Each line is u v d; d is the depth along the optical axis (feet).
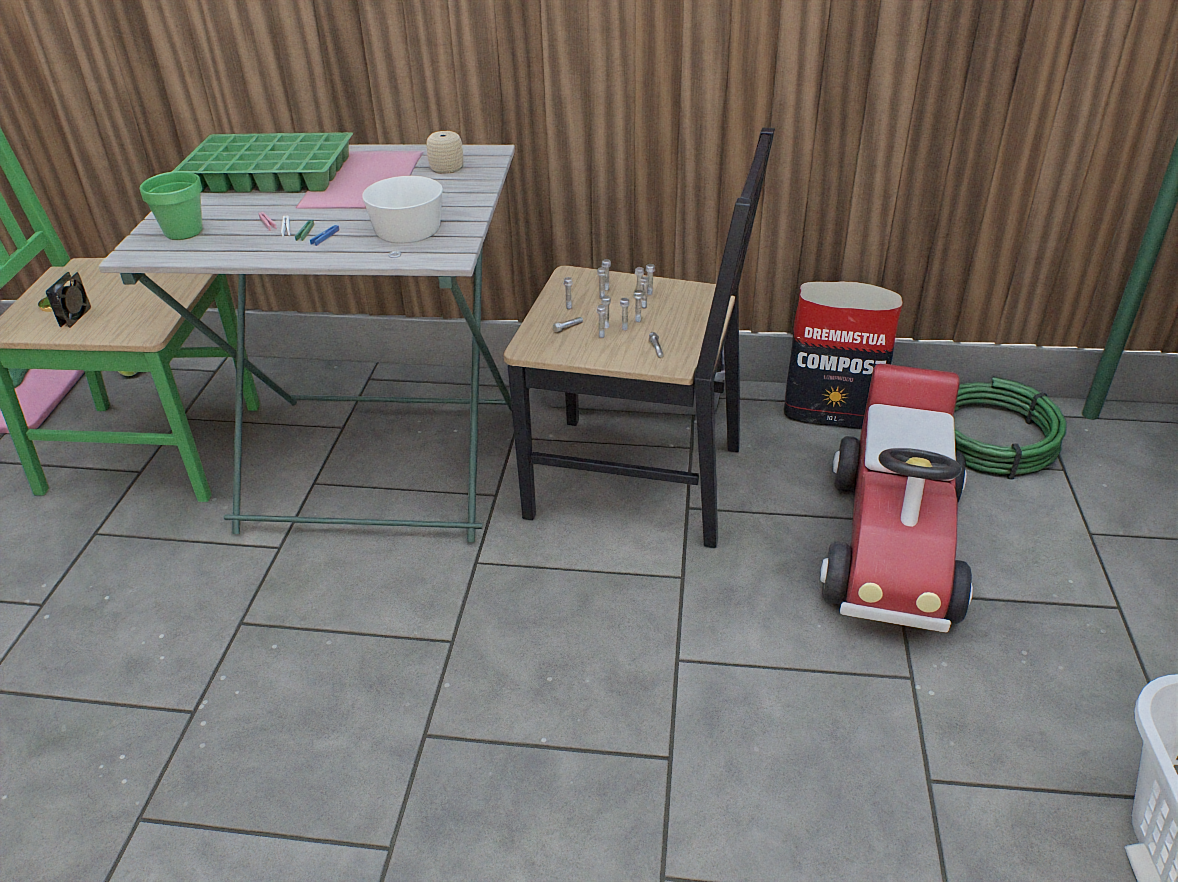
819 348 7.873
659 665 6.338
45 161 8.365
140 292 7.387
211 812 5.559
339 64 7.544
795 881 5.169
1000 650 6.367
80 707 6.158
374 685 6.260
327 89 7.700
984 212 7.640
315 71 7.614
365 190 6.011
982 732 5.874
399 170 6.858
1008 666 6.262
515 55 7.344
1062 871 5.165
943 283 8.065
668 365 6.430
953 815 5.447
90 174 8.395
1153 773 4.968
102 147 8.238
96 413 8.701
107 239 8.781
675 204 7.942
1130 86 6.923
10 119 8.169
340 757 5.839
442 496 7.707
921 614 6.231
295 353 9.303
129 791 5.673
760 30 7.025
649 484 7.767
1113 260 7.742
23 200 7.461
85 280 7.566
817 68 7.148
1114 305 7.991
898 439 6.909
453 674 6.315
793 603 6.739
